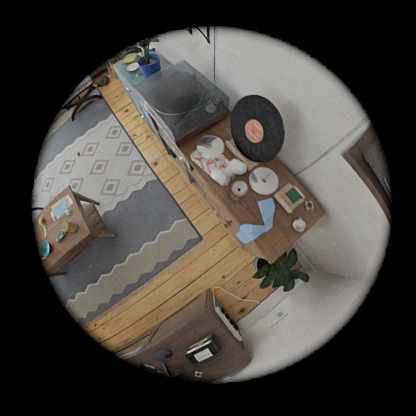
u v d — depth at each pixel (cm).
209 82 90.6
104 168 169.7
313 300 97.3
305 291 112.2
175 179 166.7
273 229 73.5
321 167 64.0
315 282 112.9
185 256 148.5
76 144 178.2
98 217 142.4
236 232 93.7
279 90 56.9
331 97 42.2
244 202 76.5
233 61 64.5
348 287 83.0
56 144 179.5
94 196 162.2
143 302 139.1
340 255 87.0
